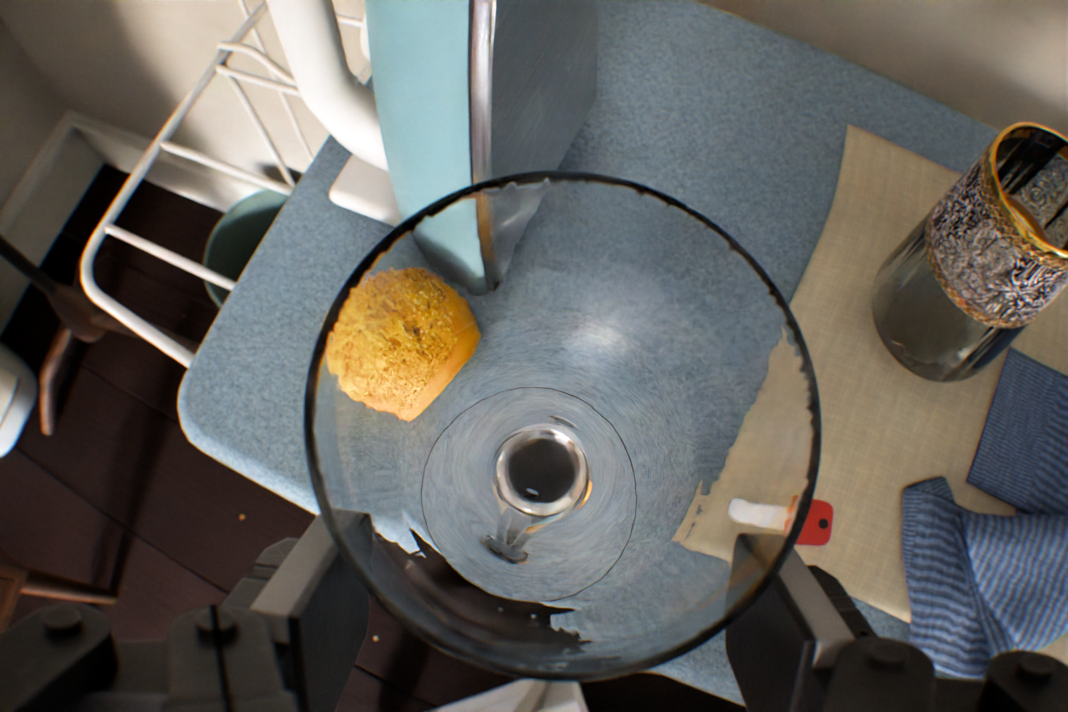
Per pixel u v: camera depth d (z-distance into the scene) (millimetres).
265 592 92
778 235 412
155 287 1386
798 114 439
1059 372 374
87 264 436
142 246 440
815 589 102
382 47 280
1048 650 332
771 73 450
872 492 365
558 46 308
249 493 1255
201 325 1357
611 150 431
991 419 371
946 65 489
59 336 1178
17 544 1219
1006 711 71
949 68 490
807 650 88
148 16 888
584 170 426
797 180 424
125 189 453
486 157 289
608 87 446
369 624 1185
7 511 1239
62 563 1209
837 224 413
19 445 1283
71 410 1306
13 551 1214
